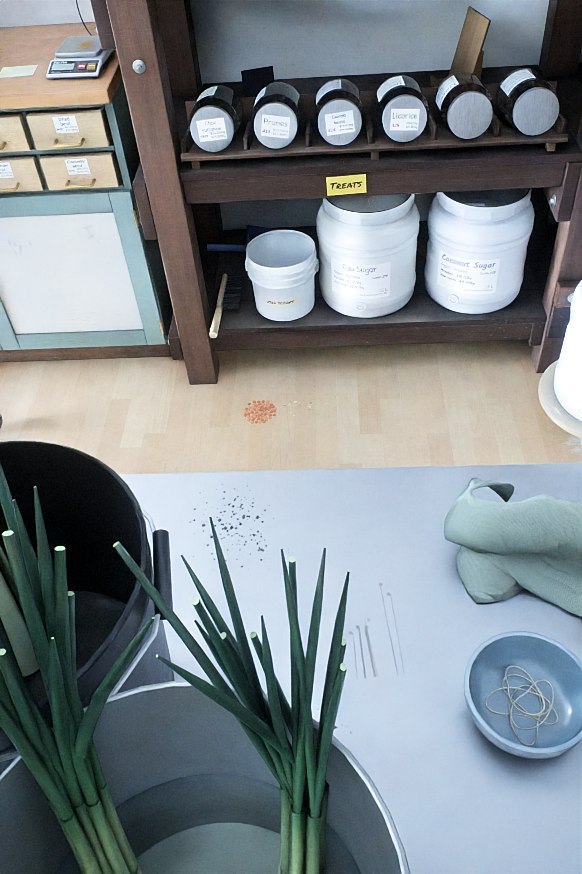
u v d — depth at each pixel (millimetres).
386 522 913
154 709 530
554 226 2624
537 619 813
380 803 454
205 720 545
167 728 549
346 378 2427
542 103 1773
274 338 2318
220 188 1964
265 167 1921
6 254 2221
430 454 2184
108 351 2543
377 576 862
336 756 488
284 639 815
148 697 519
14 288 2308
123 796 587
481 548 818
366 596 845
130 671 567
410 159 1902
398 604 836
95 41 1973
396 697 764
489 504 808
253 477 975
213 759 585
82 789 496
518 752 683
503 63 2274
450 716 747
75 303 2344
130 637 575
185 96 2255
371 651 799
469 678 738
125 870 544
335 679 438
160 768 584
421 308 2297
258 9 2181
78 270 2256
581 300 1906
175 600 857
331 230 2120
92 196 2074
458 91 1924
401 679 776
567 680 747
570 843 664
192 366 2391
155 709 531
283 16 2193
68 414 2394
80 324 2402
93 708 428
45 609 436
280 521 924
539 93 1761
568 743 678
